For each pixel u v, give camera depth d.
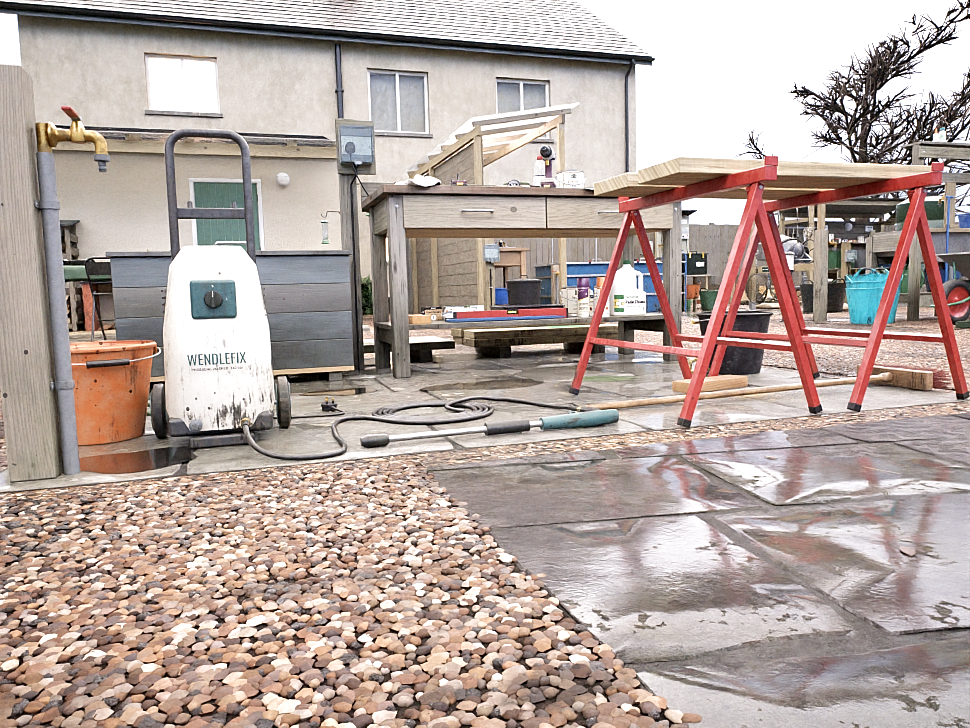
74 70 12.437
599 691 0.696
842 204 16.704
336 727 0.649
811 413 2.143
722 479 1.453
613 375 3.196
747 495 1.339
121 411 1.975
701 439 1.824
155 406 1.963
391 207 3.220
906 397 2.389
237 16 13.122
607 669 0.739
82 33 12.426
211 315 1.850
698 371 1.962
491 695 0.690
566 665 0.740
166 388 1.887
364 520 1.237
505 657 0.761
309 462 1.689
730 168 2.064
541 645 0.784
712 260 17.015
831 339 2.300
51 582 1.006
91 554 1.102
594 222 3.516
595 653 0.775
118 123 12.713
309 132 13.718
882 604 0.865
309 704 0.682
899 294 6.532
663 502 1.298
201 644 0.807
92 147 8.628
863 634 0.801
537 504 1.309
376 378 3.322
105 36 12.537
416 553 1.073
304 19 13.661
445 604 0.906
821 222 9.797
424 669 0.745
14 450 1.557
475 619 0.852
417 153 14.387
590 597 0.906
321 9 14.346
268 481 1.525
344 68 13.815
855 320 6.639
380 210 3.484
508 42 14.598
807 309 9.437
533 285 8.084
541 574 0.980
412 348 3.975
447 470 1.585
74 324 9.364
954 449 1.643
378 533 1.163
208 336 1.851
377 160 14.156
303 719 0.666
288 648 0.791
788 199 2.662
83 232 9.693
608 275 2.628
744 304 13.723
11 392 1.546
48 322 1.597
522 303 8.089
